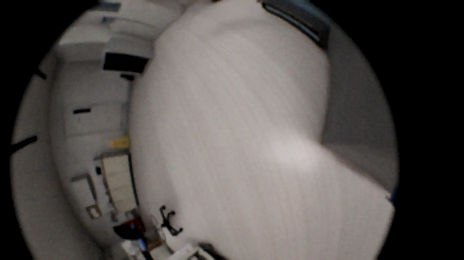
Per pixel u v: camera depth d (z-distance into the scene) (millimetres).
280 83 365
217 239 883
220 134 674
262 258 585
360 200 155
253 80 451
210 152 758
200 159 837
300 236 403
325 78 198
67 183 1634
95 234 2544
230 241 778
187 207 1104
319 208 335
